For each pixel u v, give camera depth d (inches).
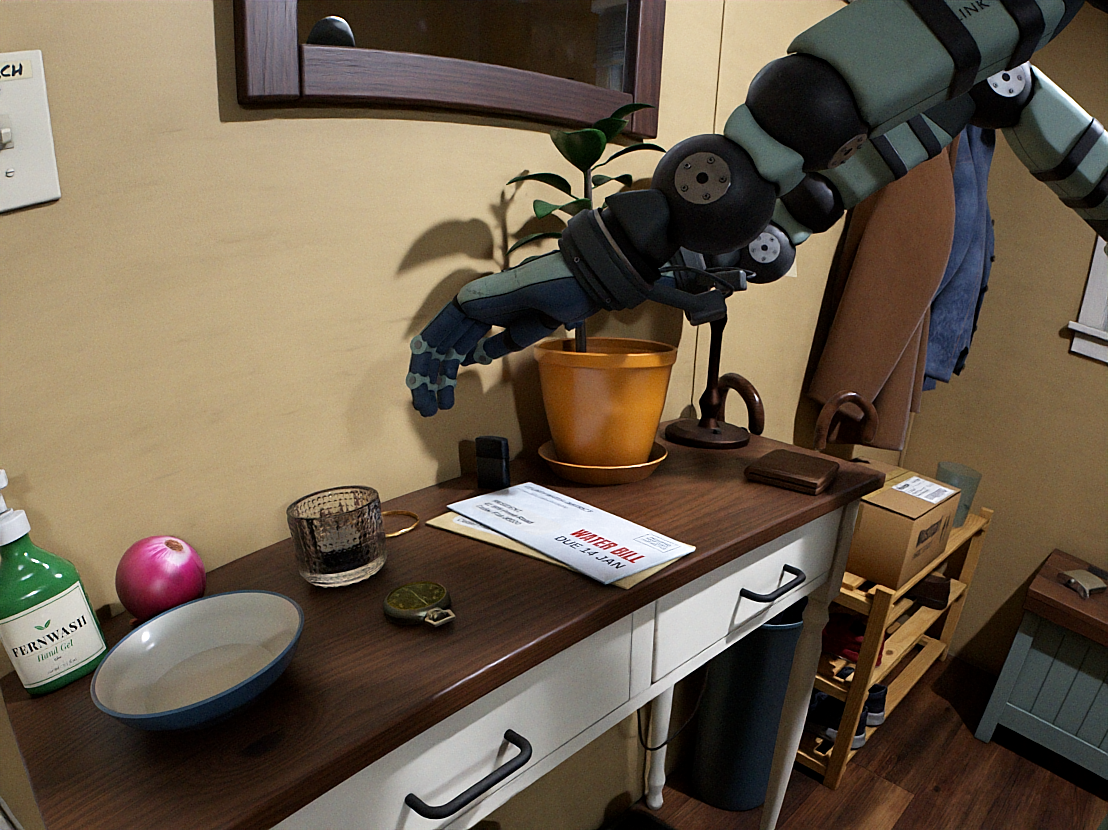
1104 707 57.64
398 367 23.06
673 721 57.21
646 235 11.52
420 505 25.24
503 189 21.53
